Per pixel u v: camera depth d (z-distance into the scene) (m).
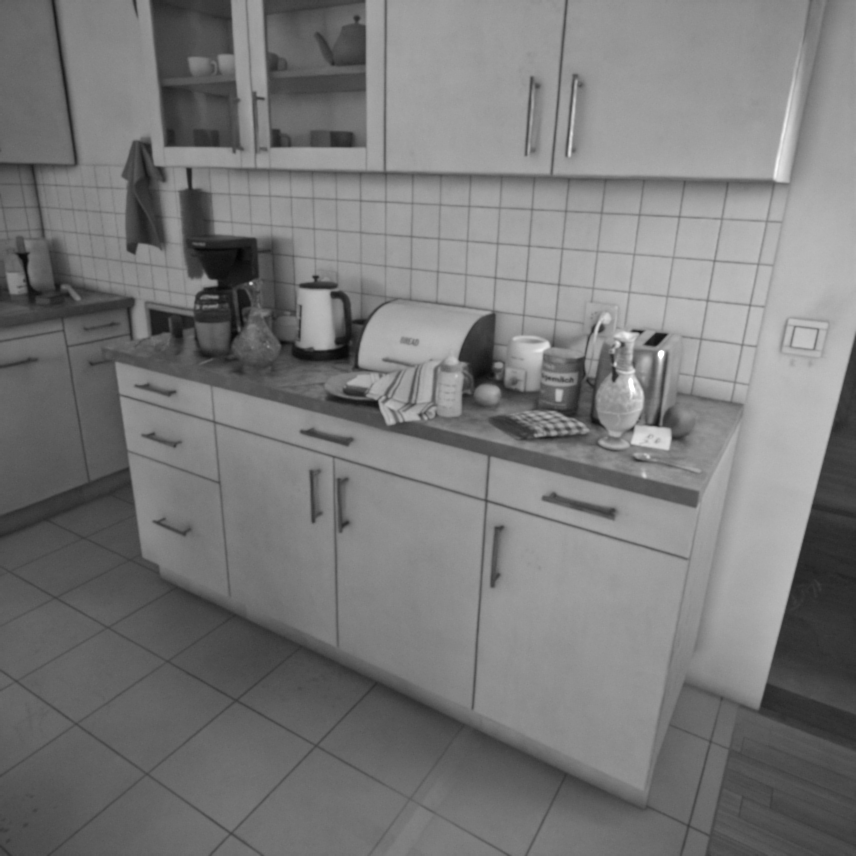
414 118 1.596
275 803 1.605
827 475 3.541
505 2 1.411
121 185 2.736
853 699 1.986
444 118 1.556
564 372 1.564
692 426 1.433
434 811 1.596
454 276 2.045
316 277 1.993
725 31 1.222
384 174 2.073
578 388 1.596
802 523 1.725
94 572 2.503
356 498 1.739
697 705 1.946
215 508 2.073
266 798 1.617
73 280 3.102
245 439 1.905
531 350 1.718
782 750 1.799
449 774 1.697
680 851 1.518
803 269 1.564
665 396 1.473
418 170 1.630
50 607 2.296
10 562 2.551
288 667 2.049
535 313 1.940
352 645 1.914
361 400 1.655
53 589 2.395
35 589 2.392
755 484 1.759
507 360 1.770
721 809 1.623
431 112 1.569
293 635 2.154
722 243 1.631
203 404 1.960
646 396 1.455
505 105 1.472
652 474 1.280
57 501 2.906
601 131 1.383
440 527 1.617
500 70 1.456
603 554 1.403
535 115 1.444
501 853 1.501
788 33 1.174
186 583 2.400
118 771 1.678
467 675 1.709
